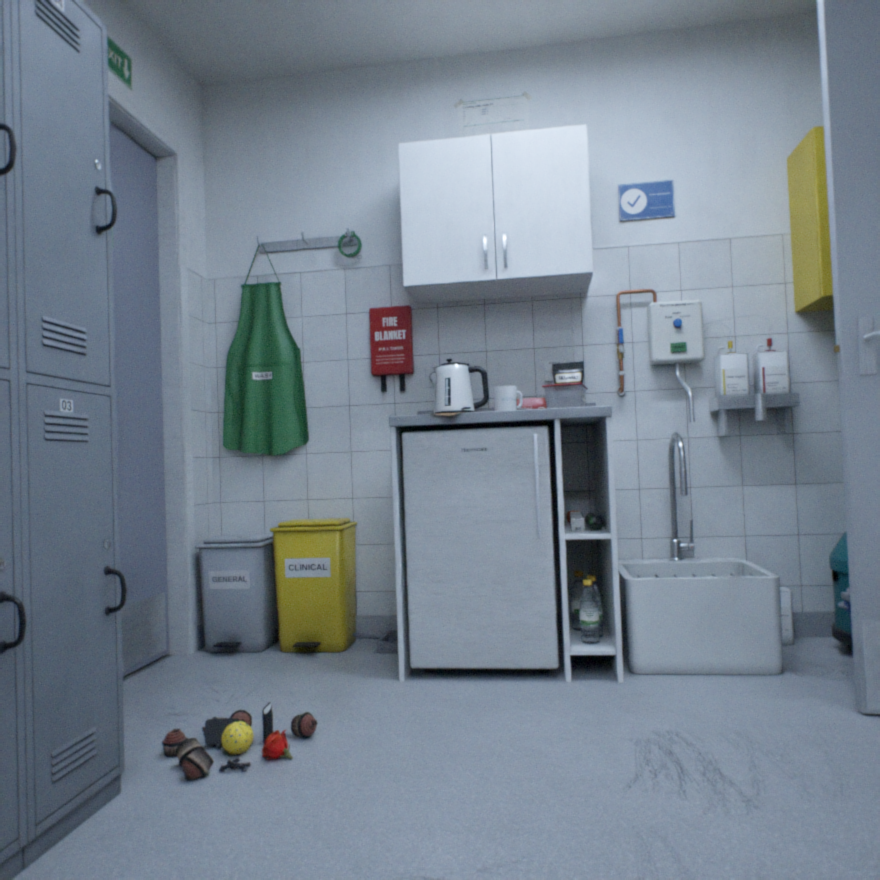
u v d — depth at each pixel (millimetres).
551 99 2921
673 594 2314
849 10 1936
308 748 1817
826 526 2726
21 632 1246
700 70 2839
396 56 2971
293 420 3002
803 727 1831
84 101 1556
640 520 2825
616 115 2881
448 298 2894
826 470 2731
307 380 3035
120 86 2509
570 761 1678
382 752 1773
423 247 2670
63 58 1491
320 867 1270
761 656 2274
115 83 2479
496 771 1639
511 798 1504
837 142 1934
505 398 2429
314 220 3053
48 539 1384
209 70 3021
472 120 2963
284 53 2919
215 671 2561
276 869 1269
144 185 2780
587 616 2359
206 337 3081
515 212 2624
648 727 1871
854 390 1912
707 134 2829
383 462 2979
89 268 1549
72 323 1484
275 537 2792
